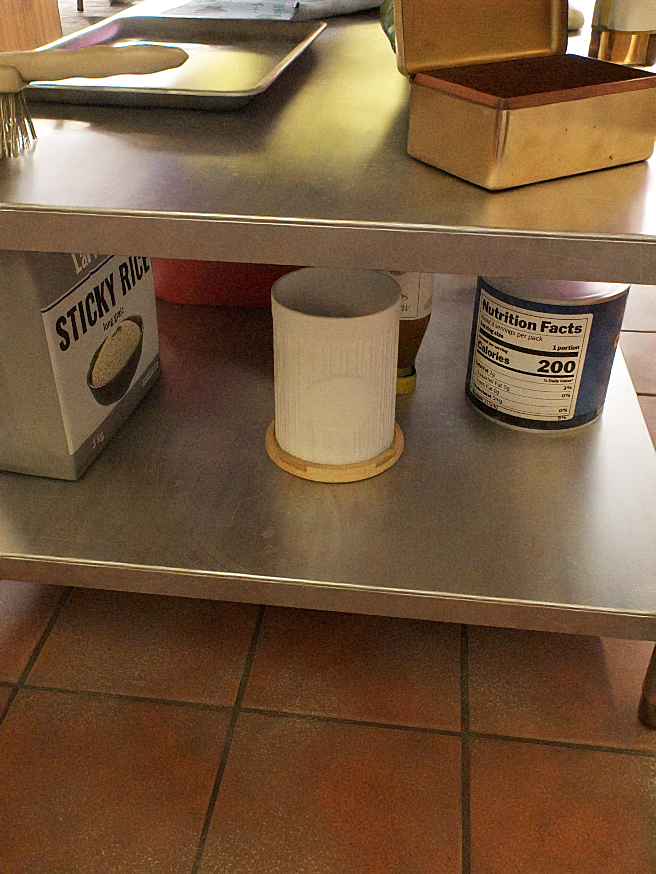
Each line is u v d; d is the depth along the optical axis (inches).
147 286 35.80
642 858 26.15
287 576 28.27
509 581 28.15
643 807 27.55
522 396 34.64
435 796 27.80
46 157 25.32
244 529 30.23
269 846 26.36
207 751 29.13
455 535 30.04
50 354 29.29
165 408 36.81
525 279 33.93
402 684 31.55
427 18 24.87
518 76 26.16
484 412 36.25
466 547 29.52
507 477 32.87
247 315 44.32
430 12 24.86
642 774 28.53
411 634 33.58
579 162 23.86
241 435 35.13
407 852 26.23
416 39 24.90
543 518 30.85
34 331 28.74
